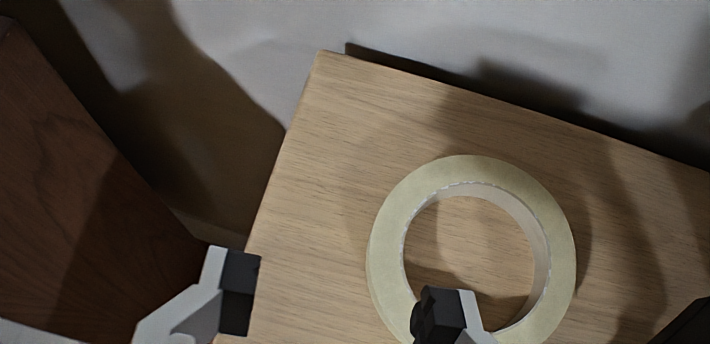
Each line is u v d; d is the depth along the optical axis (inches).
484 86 12.85
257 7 12.46
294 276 10.09
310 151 11.04
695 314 8.20
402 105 11.57
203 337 5.10
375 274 9.46
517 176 10.33
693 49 9.16
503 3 9.99
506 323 10.00
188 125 21.11
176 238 25.62
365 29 12.15
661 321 10.15
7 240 11.83
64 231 14.72
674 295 10.37
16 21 10.08
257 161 22.70
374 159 11.07
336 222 10.54
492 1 10.04
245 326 5.36
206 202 32.51
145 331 4.30
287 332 9.70
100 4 14.09
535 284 10.13
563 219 10.07
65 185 14.20
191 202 33.81
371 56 13.11
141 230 20.90
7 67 10.25
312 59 14.00
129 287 20.98
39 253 13.53
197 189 30.21
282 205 10.59
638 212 11.03
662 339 8.13
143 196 20.25
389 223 9.82
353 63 11.87
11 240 12.01
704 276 10.57
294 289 10.00
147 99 19.79
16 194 11.84
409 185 10.12
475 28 10.97
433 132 11.38
